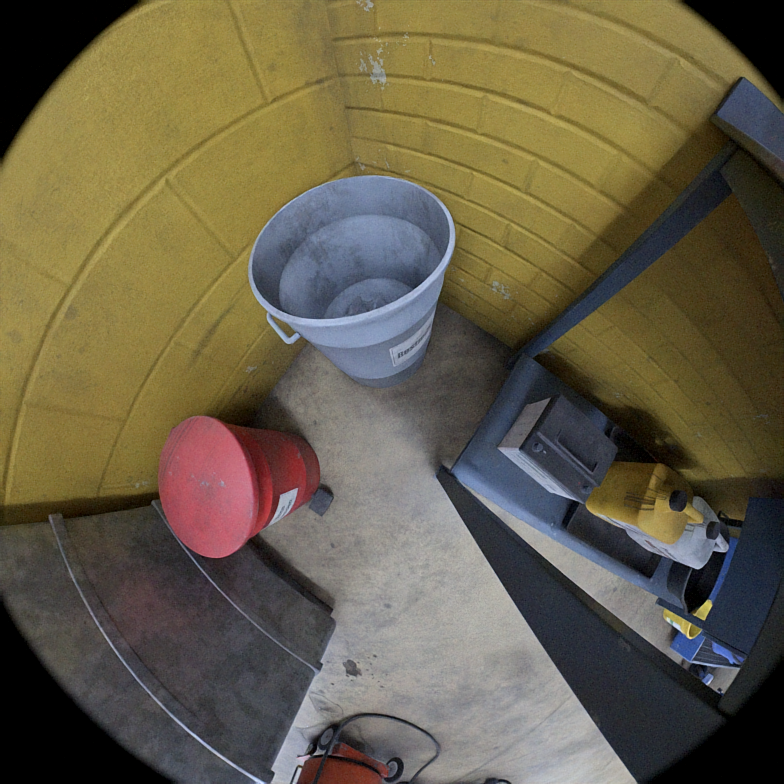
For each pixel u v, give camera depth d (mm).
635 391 591
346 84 305
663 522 355
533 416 581
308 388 881
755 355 211
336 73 279
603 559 555
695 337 321
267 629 388
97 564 186
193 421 423
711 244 187
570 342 656
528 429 552
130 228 205
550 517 607
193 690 138
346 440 832
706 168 107
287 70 214
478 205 471
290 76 228
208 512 358
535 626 100
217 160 262
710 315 264
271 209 439
